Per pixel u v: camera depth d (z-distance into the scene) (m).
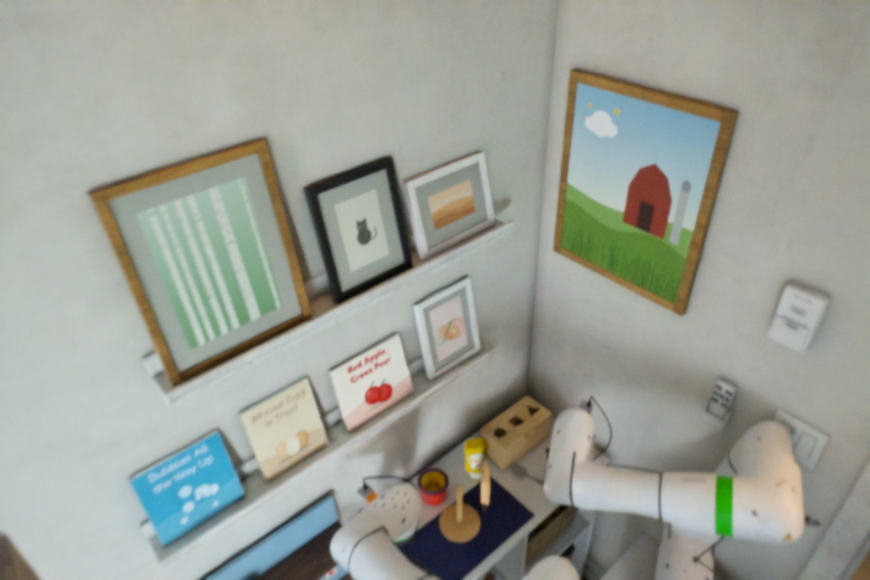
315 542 1.686
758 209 1.288
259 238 1.156
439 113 1.364
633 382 1.786
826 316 1.268
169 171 1.007
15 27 0.809
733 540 1.733
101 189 0.959
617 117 1.439
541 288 1.934
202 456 1.312
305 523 1.648
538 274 1.918
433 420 1.897
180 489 1.298
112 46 0.892
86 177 0.945
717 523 1.272
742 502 1.254
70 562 1.236
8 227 0.905
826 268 1.229
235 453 1.405
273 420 1.400
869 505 1.347
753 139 1.237
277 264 1.198
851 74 1.063
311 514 1.648
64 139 0.903
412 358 1.689
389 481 1.883
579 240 1.696
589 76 1.450
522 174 1.655
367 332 1.521
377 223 1.336
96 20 0.865
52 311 0.999
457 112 1.398
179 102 0.987
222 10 0.970
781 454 1.323
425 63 1.278
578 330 1.879
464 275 1.680
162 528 1.292
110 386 1.125
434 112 1.353
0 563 2.544
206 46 0.977
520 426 1.950
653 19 1.297
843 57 1.062
